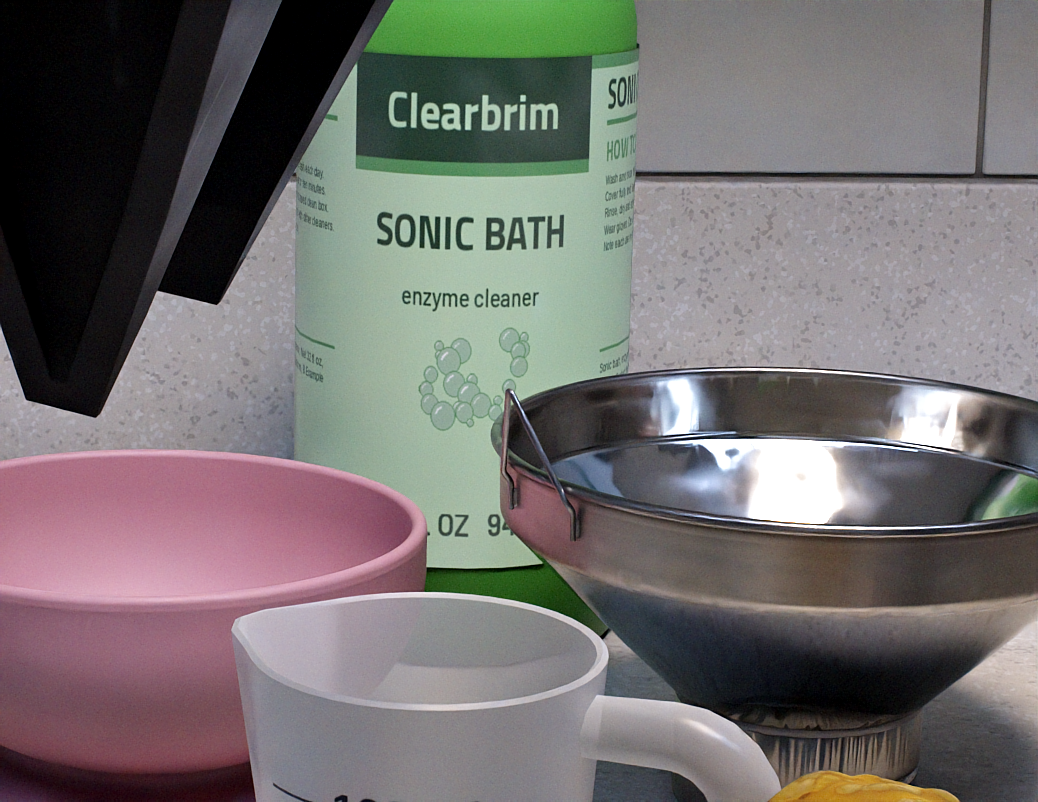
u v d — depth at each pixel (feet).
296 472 2.067
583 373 2.129
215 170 1.176
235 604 1.728
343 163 2.086
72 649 1.721
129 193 1.021
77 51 0.993
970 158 2.691
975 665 1.777
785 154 2.657
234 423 2.590
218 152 1.173
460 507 2.111
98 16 0.982
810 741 1.792
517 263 2.073
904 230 2.659
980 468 2.000
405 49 2.038
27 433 2.557
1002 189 2.667
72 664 1.725
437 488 2.108
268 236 2.553
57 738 1.765
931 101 2.670
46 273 1.055
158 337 2.557
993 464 1.995
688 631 1.702
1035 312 2.704
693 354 2.652
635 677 2.138
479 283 2.070
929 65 2.661
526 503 1.755
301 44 1.149
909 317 2.682
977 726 2.038
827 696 1.739
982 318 2.695
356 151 2.075
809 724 1.778
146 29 0.978
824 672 1.707
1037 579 1.671
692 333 2.647
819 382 2.052
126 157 1.012
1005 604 1.667
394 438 2.108
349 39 1.143
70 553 2.078
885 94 2.660
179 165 0.968
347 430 2.131
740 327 2.654
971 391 2.002
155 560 2.096
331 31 1.144
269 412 2.593
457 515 2.113
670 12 2.604
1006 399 1.980
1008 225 2.677
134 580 2.089
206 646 1.728
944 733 2.022
